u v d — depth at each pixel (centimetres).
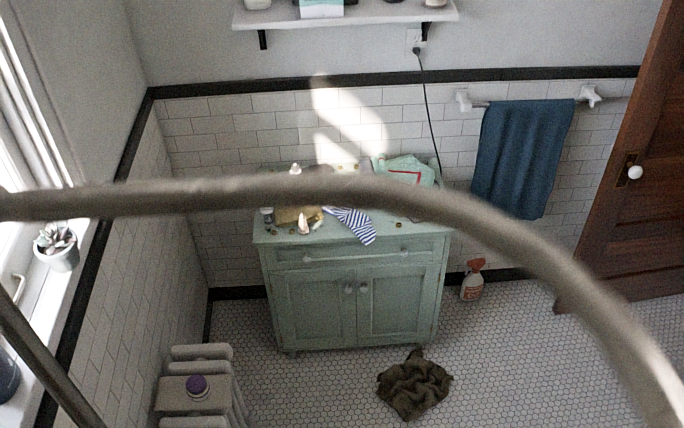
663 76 171.6
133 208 27.1
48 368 32.1
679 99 180.8
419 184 27.0
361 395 233.5
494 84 197.2
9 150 108.4
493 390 233.6
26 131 110.3
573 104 194.0
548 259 23.6
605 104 206.1
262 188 27.3
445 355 246.8
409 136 210.6
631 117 181.7
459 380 237.6
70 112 127.4
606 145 220.1
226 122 200.3
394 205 26.9
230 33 177.7
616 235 224.7
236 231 238.7
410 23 179.9
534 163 213.0
